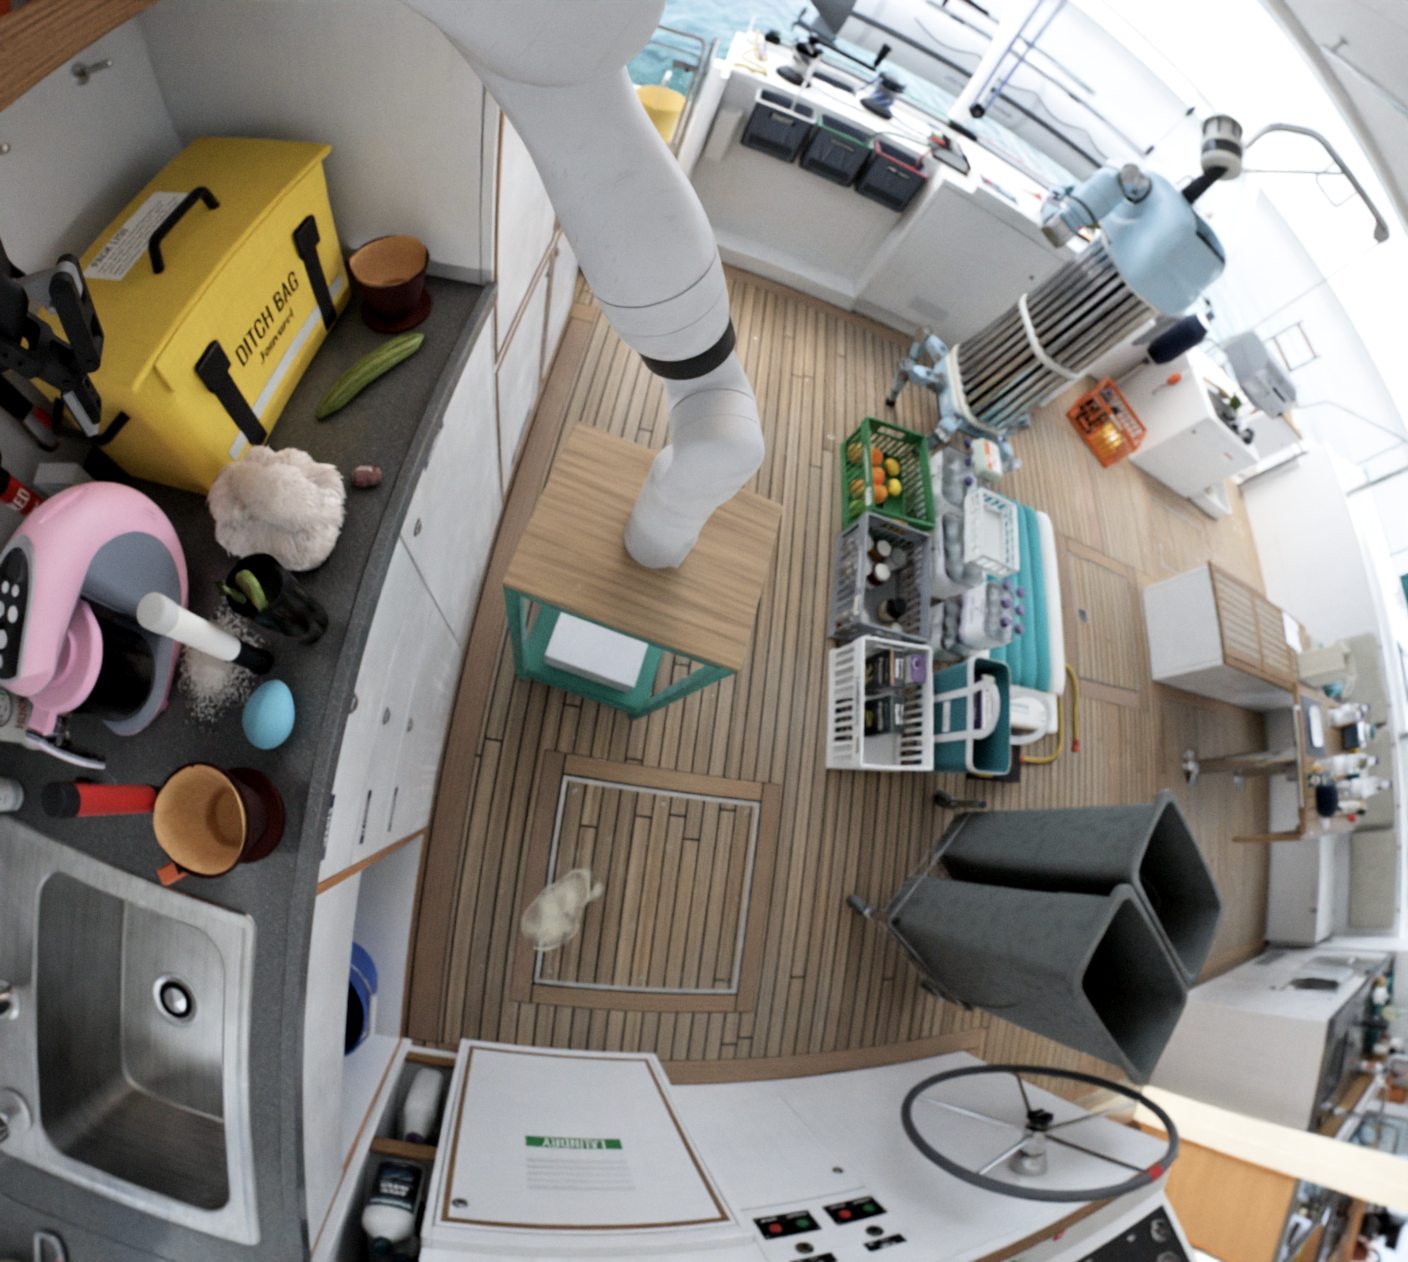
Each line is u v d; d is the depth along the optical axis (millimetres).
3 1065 252
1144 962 998
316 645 573
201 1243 283
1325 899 2181
